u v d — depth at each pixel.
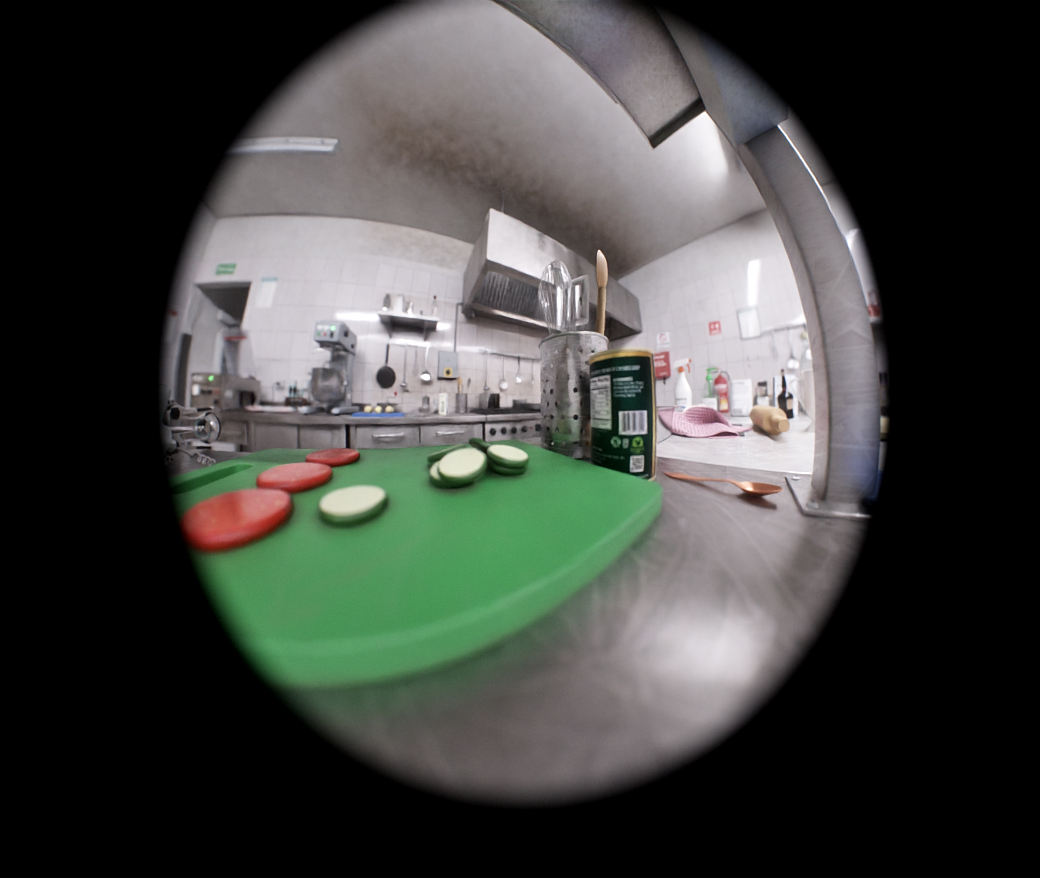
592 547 0.068
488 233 1.247
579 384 0.266
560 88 0.629
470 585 0.050
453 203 1.541
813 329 0.057
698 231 1.539
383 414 1.075
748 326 1.283
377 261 1.552
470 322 2.104
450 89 0.595
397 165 1.027
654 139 0.132
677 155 0.870
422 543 0.068
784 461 0.116
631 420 0.166
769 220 0.862
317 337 0.898
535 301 2.296
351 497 0.080
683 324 1.967
